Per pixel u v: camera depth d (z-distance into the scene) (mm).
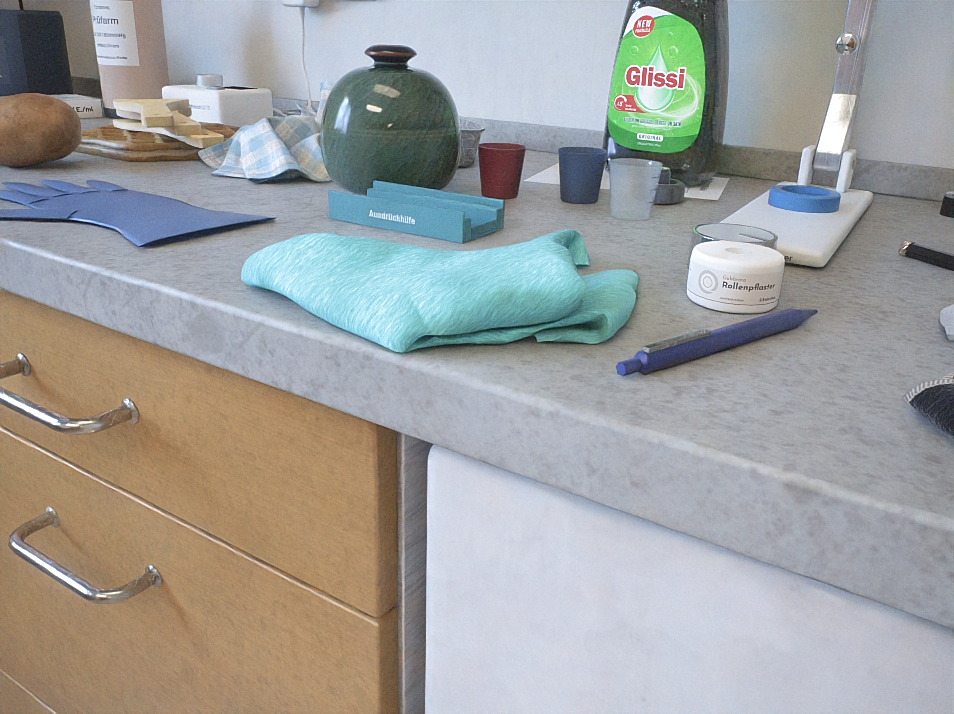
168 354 491
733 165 831
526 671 403
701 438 292
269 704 548
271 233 547
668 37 727
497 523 385
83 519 620
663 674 357
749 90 828
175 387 498
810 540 272
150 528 567
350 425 420
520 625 396
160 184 692
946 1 715
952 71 728
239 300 416
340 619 475
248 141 742
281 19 1141
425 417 354
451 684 438
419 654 502
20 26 1144
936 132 749
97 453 577
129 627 631
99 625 660
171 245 511
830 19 769
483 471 382
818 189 633
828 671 312
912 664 293
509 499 376
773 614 318
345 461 430
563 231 480
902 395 333
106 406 550
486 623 409
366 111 612
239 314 404
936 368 362
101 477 591
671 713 361
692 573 333
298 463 453
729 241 451
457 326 352
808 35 783
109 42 1071
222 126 939
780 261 419
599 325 380
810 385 339
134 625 625
